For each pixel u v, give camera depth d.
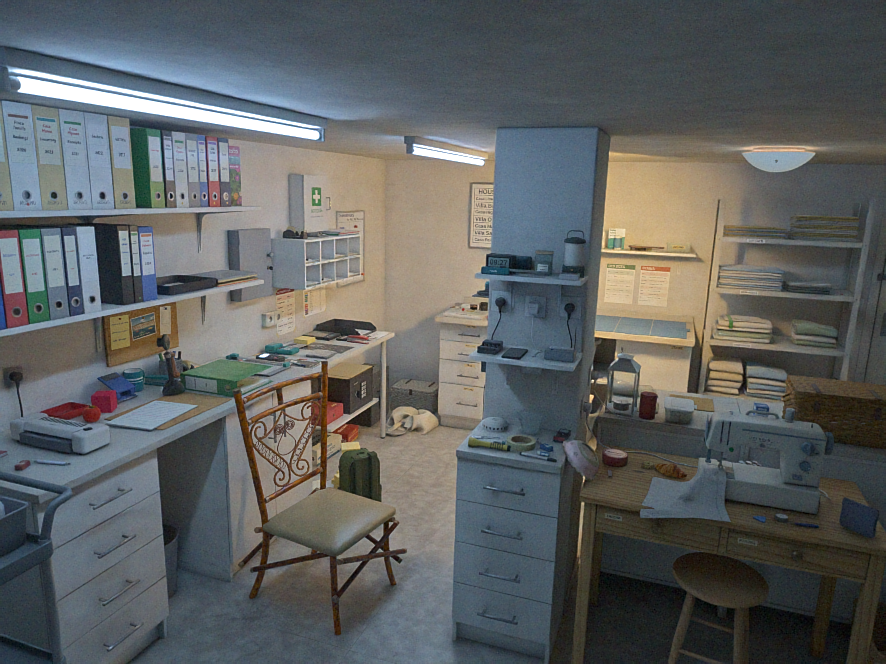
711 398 3.159
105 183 2.452
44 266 2.239
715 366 4.486
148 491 2.433
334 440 4.453
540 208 2.517
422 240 5.418
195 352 3.448
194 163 2.883
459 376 4.847
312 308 4.526
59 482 2.066
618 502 2.278
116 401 2.764
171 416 2.646
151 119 2.584
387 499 3.857
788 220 4.473
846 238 4.061
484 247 5.229
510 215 2.563
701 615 2.863
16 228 2.238
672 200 4.700
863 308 4.425
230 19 0.997
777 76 1.332
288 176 4.093
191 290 2.967
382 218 5.447
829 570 2.102
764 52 1.119
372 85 1.590
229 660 2.513
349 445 3.710
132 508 2.366
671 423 2.793
